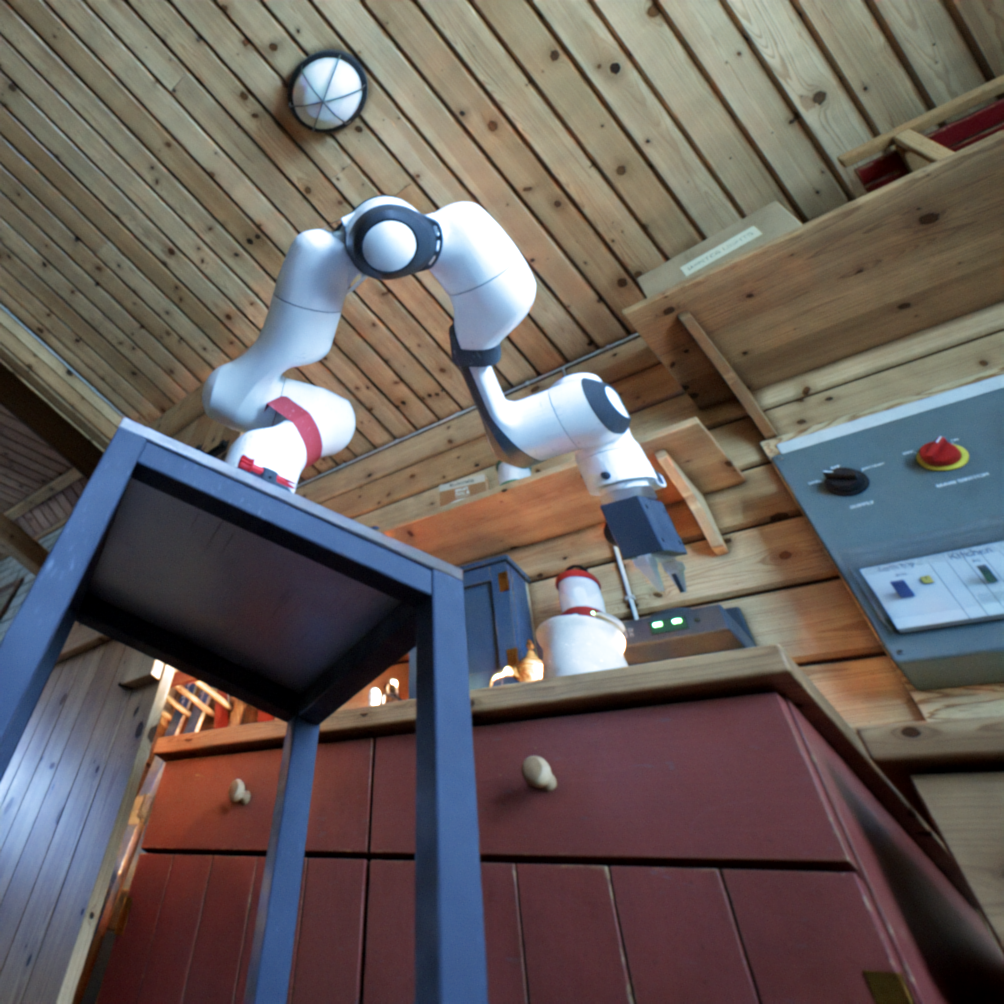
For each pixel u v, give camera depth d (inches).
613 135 60.86
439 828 18.83
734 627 41.60
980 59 50.23
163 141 75.71
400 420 88.05
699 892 23.19
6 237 91.65
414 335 79.87
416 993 16.85
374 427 90.19
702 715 26.73
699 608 42.90
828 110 54.78
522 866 27.71
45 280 93.96
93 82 74.28
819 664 40.72
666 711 27.76
